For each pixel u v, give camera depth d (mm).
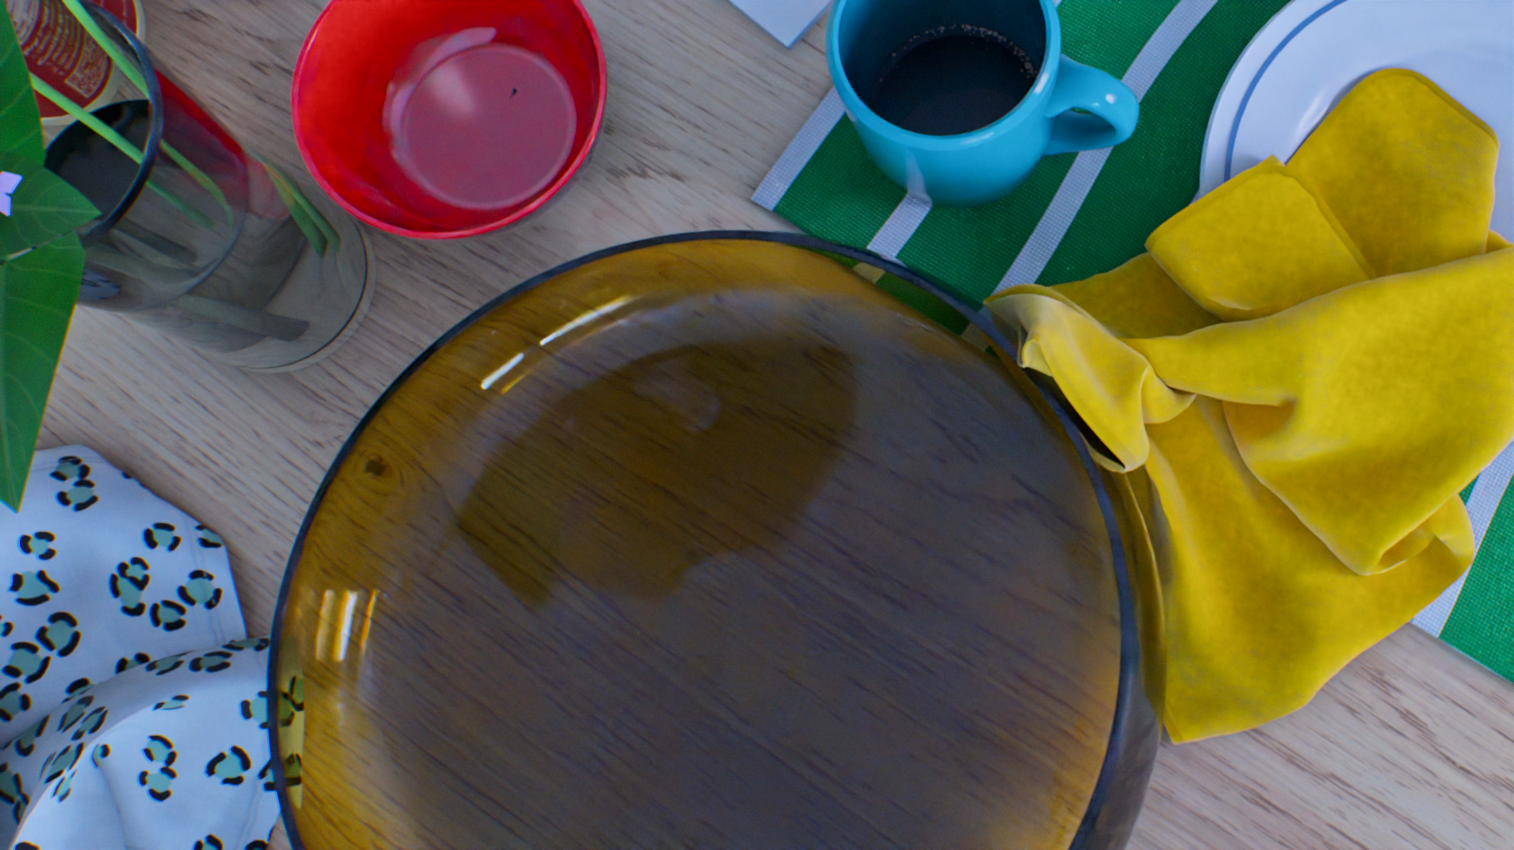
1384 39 747
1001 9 718
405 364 727
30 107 490
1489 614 710
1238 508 707
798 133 747
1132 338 718
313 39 698
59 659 699
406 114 738
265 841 686
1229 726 695
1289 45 740
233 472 717
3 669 693
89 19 555
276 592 707
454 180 733
